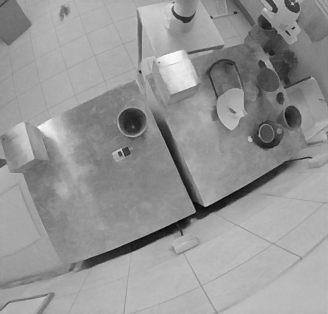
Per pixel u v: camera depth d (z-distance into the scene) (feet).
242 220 2.437
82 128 2.965
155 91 3.079
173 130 3.066
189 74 2.636
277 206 2.267
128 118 2.939
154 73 2.863
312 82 4.749
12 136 2.390
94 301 1.839
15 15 5.377
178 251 2.327
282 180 3.027
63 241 2.810
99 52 6.626
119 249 3.453
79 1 6.739
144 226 2.929
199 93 3.141
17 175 3.316
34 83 6.365
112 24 6.748
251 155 3.133
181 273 1.865
